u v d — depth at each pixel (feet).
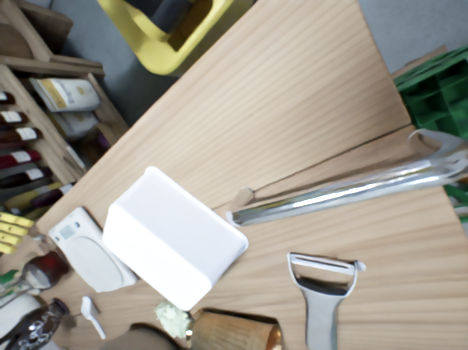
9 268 2.306
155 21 1.836
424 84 1.967
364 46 0.464
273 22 0.511
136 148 0.861
